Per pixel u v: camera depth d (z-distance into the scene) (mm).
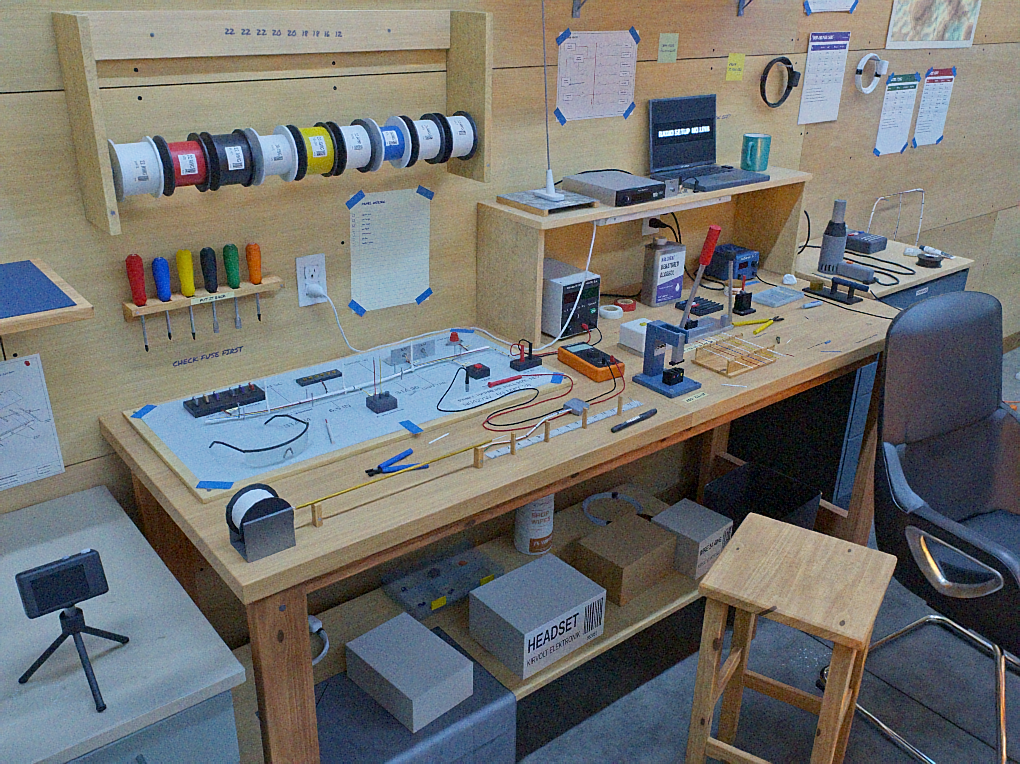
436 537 1692
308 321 2085
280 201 1946
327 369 2065
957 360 2202
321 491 1605
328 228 2039
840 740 2088
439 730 1938
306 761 1615
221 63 1775
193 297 1834
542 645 2089
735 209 2934
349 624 2251
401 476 1659
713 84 2675
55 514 1792
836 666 1737
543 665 2118
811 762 1842
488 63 1982
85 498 1848
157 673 1396
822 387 2927
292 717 1560
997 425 2380
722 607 1828
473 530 2659
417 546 1669
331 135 1823
